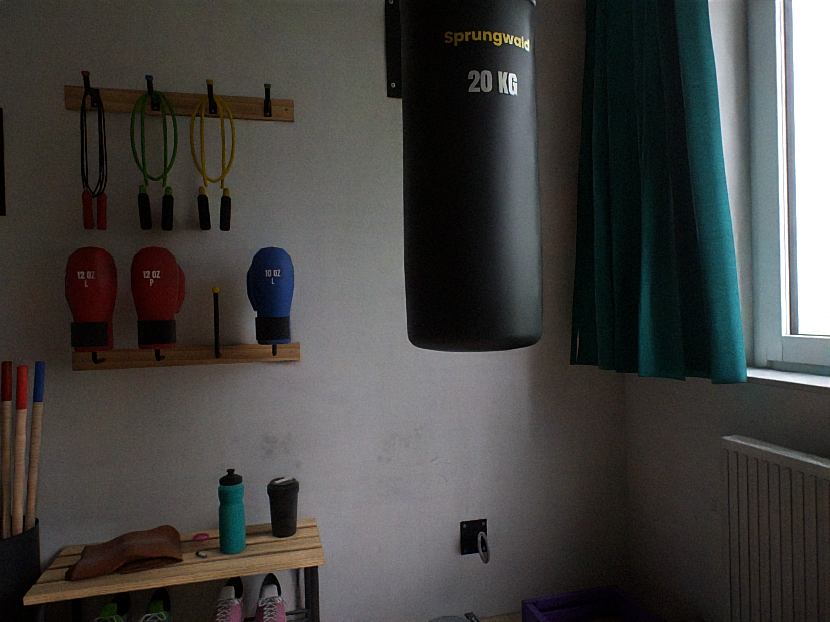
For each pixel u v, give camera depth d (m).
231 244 1.872
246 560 1.611
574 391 2.185
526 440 2.135
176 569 1.566
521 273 1.284
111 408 1.784
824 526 1.323
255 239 1.891
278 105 1.891
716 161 1.628
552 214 2.160
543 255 2.151
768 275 1.754
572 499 2.183
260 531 1.822
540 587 2.151
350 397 1.971
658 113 1.776
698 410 1.861
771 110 1.729
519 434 2.128
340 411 1.962
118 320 1.789
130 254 1.797
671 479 1.995
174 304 1.713
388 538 2.005
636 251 1.942
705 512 1.843
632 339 1.939
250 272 1.795
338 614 1.962
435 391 2.047
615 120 1.941
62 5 1.748
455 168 1.262
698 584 1.882
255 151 1.891
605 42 2.020
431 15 1.284
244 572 1.569
